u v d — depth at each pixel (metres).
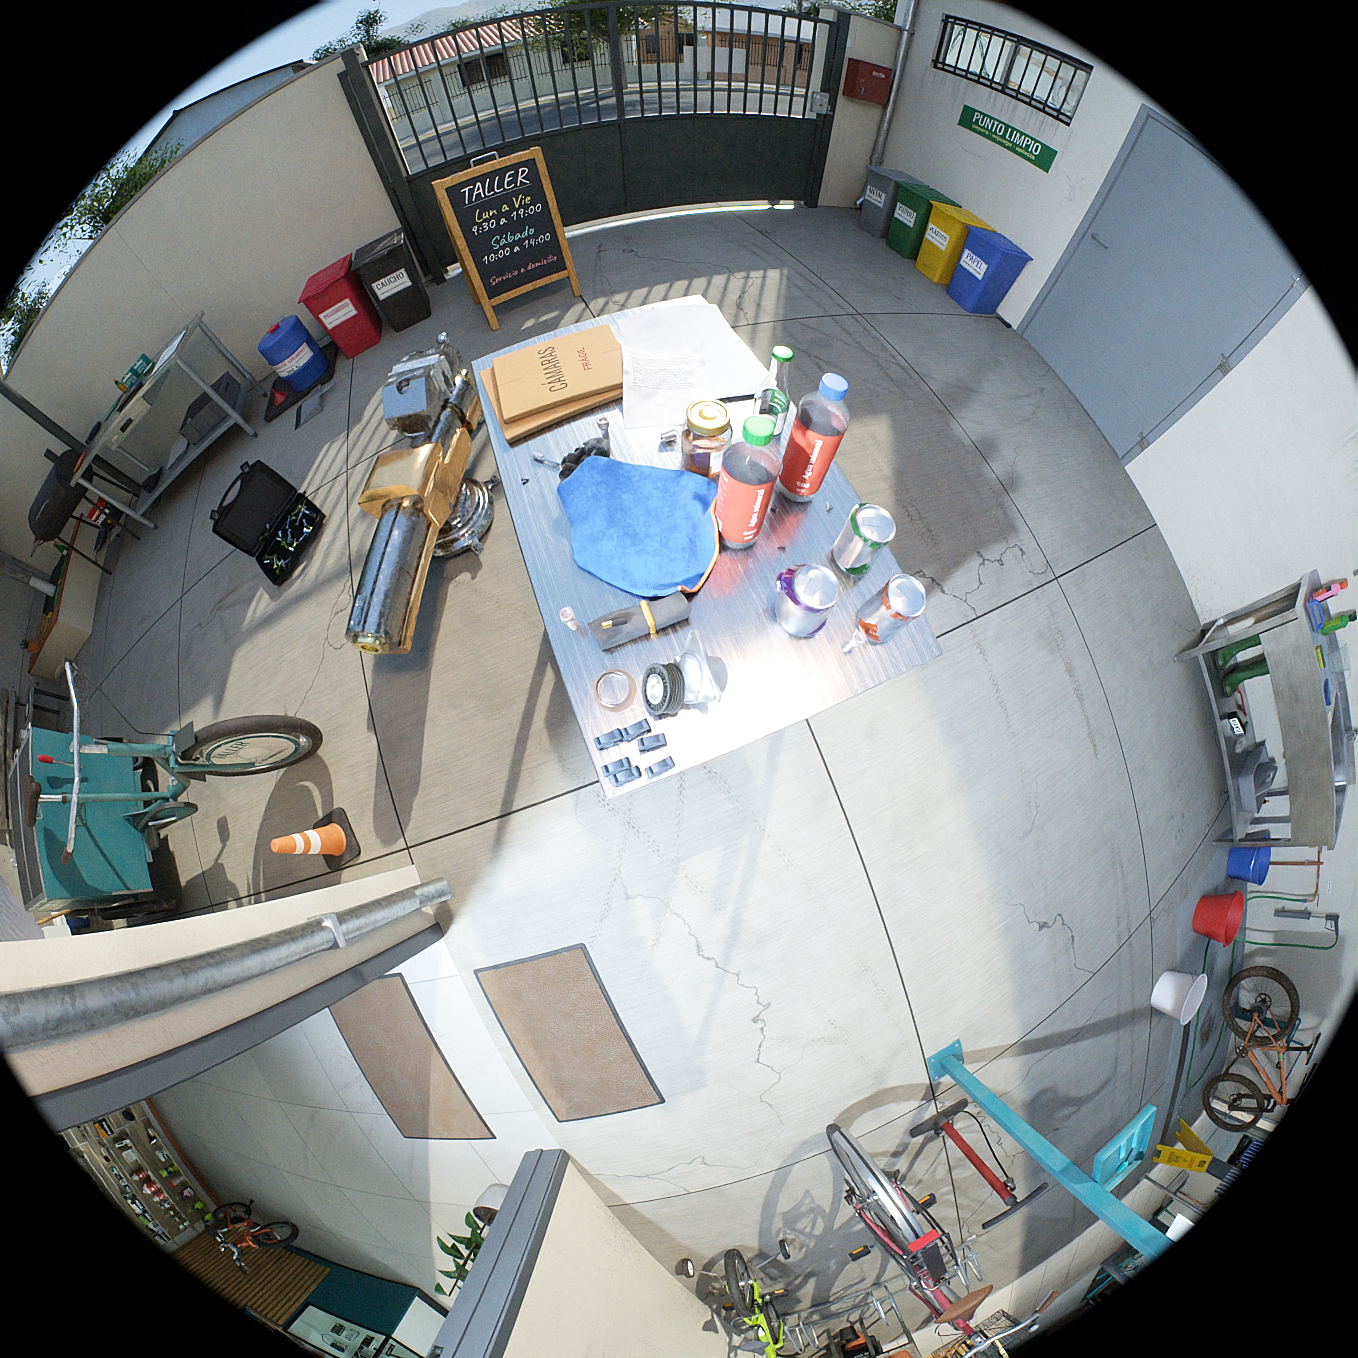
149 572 1.692
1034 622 1.440
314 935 0.688
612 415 0.668
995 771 1.331
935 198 1.460
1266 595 0.871
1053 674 1.394
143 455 1.676
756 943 1.254
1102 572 1.482
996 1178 0.574
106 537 1.564
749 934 1.262
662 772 0.532
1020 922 1.204
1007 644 1.425
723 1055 1.168
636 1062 1.165
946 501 1.555
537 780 1.380
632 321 0.720
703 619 0.590
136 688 1.519
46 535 0.973
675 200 2.017
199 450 1.593
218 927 0.504
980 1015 1.133
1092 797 1.282
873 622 0.534
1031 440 1.641
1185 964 1.007
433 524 1.292
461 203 1.159
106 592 1.718
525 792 1.373
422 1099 1.110
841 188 2.038
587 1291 0.513
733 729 0.560
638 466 0.611
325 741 1.423
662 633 0.587
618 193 1.877
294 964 0.649
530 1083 1.149
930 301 1.891
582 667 0.581
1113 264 0.880
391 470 1.132
